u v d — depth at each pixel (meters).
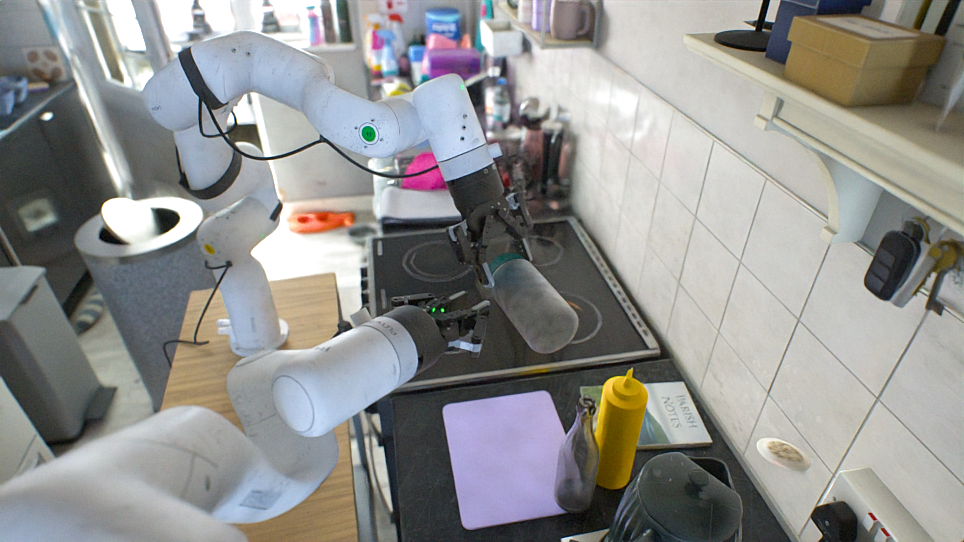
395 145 0.760
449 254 1.536
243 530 0.897
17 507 0.290
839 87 0.472
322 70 0.793
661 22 1.146
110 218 1.829
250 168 1.069
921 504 0.664
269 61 0.816
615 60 1.380
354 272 3.076
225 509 0.443
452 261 1.508
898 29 0.469
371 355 0.542
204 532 0.308
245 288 1.139
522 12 1.652
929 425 0.643
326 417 0.494
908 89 0.467
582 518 0.925
